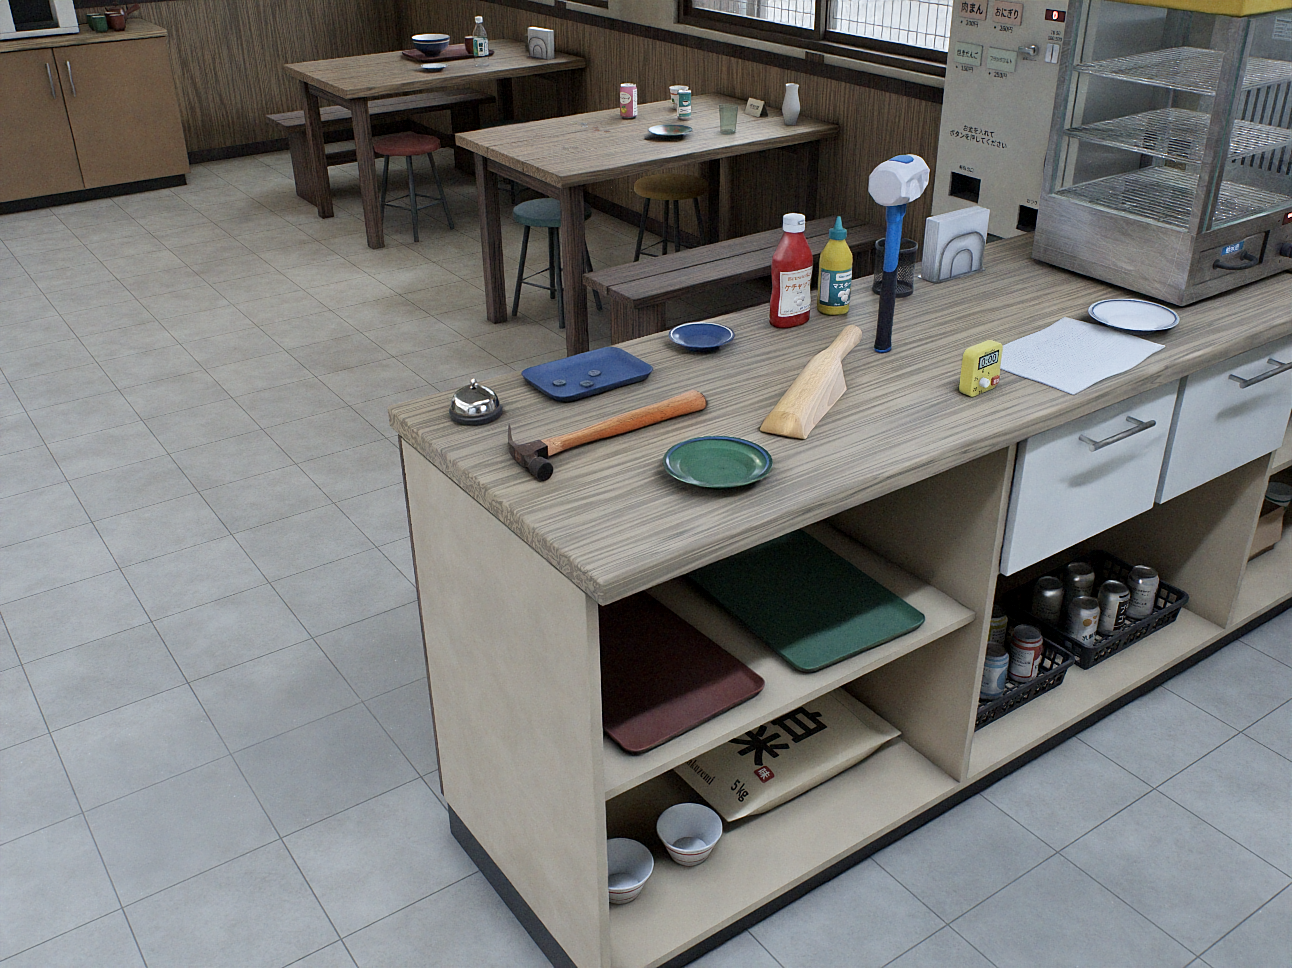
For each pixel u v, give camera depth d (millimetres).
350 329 4764
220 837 2411
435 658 2185
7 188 6095
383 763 2592
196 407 4154
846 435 1910
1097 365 2131
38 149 6106
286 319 4865
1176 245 2322
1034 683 2539
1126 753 2596
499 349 4571
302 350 4584
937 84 4144
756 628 2164
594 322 4801
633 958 2025
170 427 4021
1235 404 2379
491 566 1843
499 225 4635
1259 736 2639
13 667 2898
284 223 5999
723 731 1929
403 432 1991
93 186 6318
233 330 4768
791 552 2383
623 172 4089
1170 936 2177
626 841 2174
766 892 2145
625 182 5875
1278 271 2510
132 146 6350
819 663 2074
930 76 4159
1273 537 3061
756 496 1744
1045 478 2094
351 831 2421
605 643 2130
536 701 1849
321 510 3534
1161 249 2350
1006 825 2417
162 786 2539
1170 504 2837
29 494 3635
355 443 3905
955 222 2475
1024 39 3405
